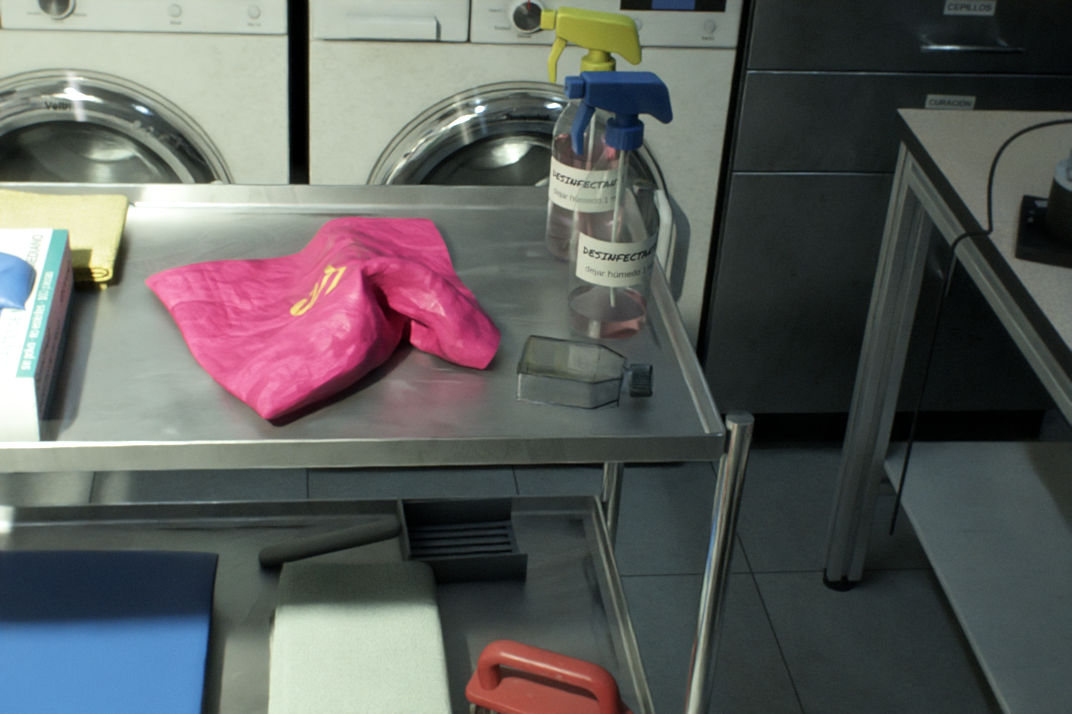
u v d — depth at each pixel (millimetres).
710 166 2506
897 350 2326
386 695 1504
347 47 2344
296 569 1643
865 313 2685
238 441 1254
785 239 2598
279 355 1327
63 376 1354
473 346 1389
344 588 1627
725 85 2442
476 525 1832
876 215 2596
